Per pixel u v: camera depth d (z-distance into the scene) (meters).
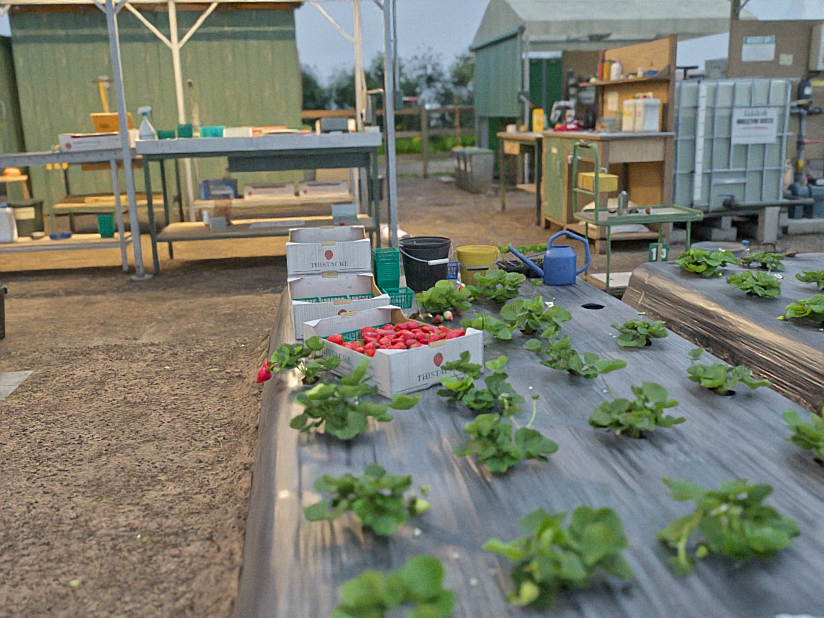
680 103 5.862
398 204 9.325
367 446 1.858
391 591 1.155
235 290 4.988
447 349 2.242
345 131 5.586
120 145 5.483
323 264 3.204
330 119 5.558
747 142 5.999
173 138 5.380
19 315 4.502
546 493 1.604
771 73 7.123
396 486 1.490
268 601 1.296
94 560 1.957
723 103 5.933
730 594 1.258
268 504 1.636
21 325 4.276
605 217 4.277
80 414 2.944
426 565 1.164
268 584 1.344
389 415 1.877
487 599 1.260
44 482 2.391
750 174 6.093
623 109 6.505
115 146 5.479
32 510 2.218
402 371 2.157
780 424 1.909
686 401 2.078
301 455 1.815
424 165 12.925
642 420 1.788
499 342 2.656
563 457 1.762
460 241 6.600
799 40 7.088
